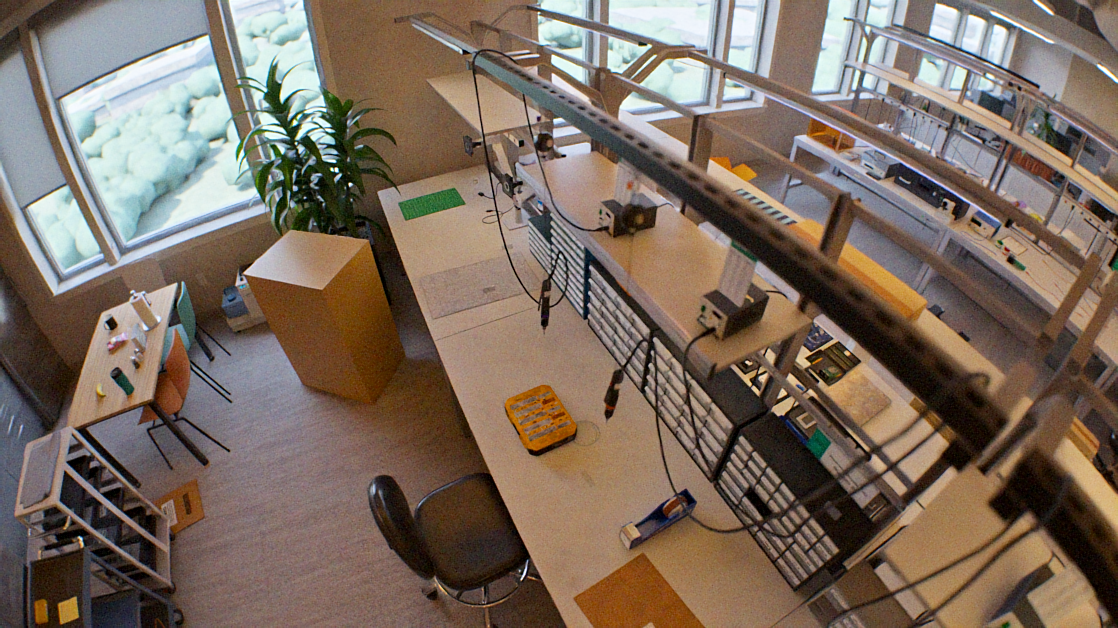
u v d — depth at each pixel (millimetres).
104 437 2696
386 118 3484
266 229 3528
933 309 3483
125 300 3156
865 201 4597
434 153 3864
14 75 1704
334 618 2030
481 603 1939
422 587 2195
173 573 2062
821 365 2206
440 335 2390
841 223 1097
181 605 1931
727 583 1476
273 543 2301
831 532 1205
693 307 1326
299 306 2548
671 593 1460
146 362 2326
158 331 2528
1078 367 644
